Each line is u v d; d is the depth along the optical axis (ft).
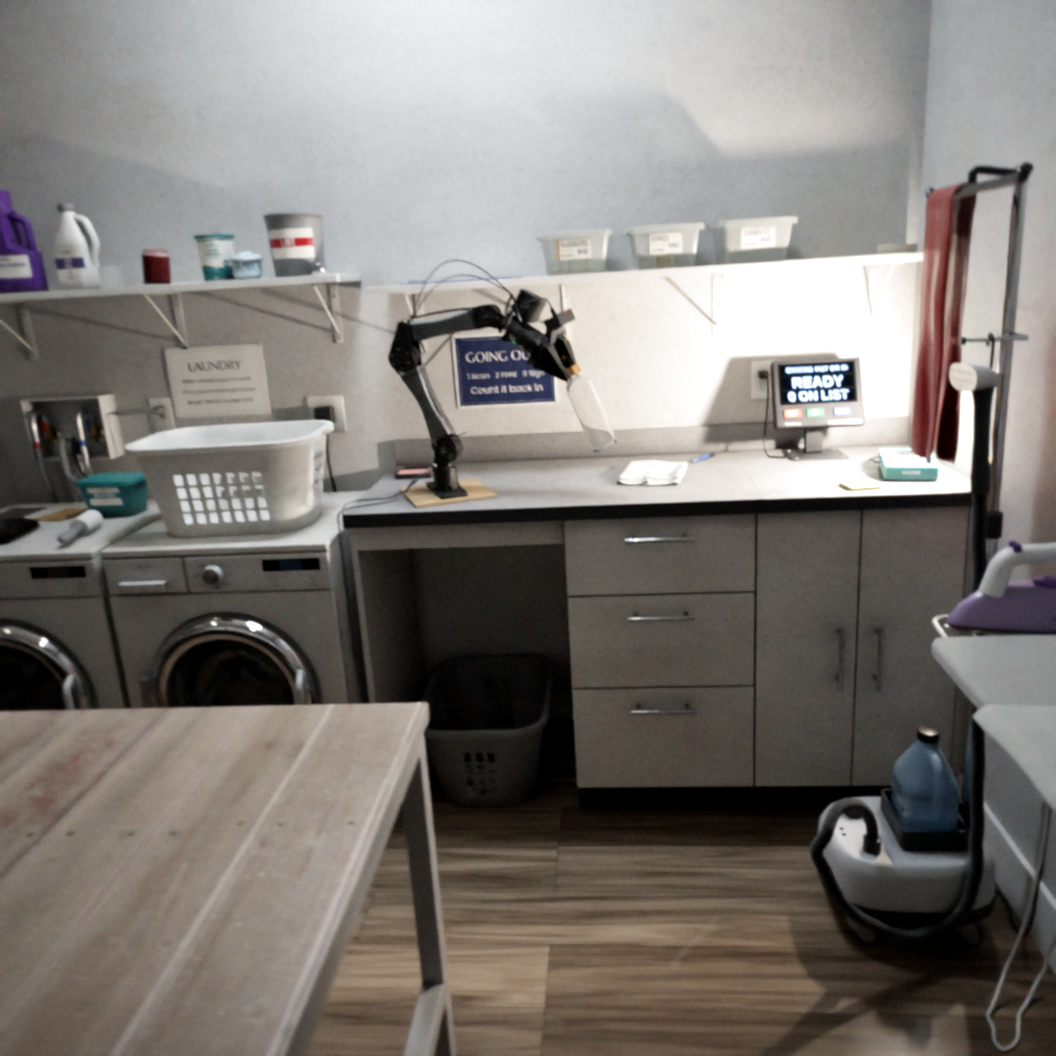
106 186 8.825
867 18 7.905
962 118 7.256
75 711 5.231
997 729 3.706
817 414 8.292
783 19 7.958
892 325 8.594
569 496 7.541
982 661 4.287
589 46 8.140
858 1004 5.953
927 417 6.143
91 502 8.612
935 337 5.804
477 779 8.268
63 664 7.690
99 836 3.993
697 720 7.742
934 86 7.842
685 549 7.327
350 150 8.549
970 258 7.181
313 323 9.032
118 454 9.450
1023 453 6.370
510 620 9.699
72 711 5.234
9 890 3.665
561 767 9.010
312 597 7.469
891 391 8.764
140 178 8.777
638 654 7.616
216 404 9.332
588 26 8.096
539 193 8.519
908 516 7.105
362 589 7.732
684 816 8.085
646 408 9.000
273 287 8.965
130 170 8.764
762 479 7.717
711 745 7.797
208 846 3.869
